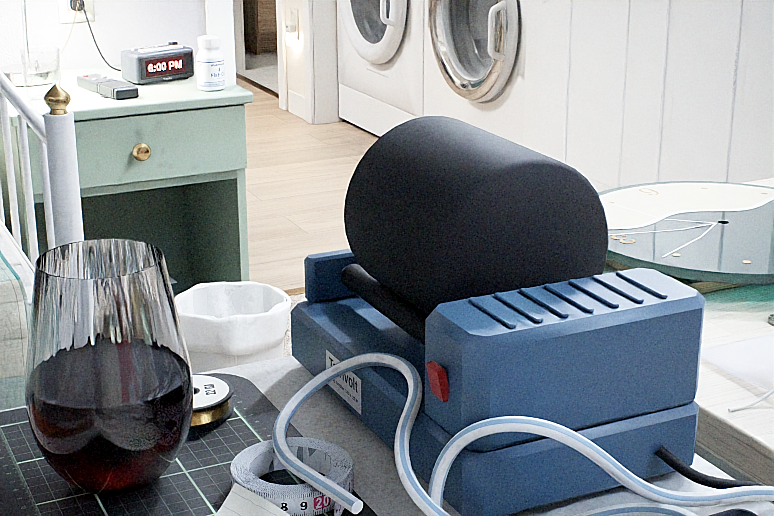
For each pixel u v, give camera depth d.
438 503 0.630
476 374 0.619
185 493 0.681
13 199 2.117
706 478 0.672
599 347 0.641
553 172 0.685
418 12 4.157
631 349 0.651
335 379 0.771
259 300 2.472
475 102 3.908
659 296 0.663
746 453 0.752
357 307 0.821
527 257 0.693
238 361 2.325
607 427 0.663
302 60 4.862
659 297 0.664
